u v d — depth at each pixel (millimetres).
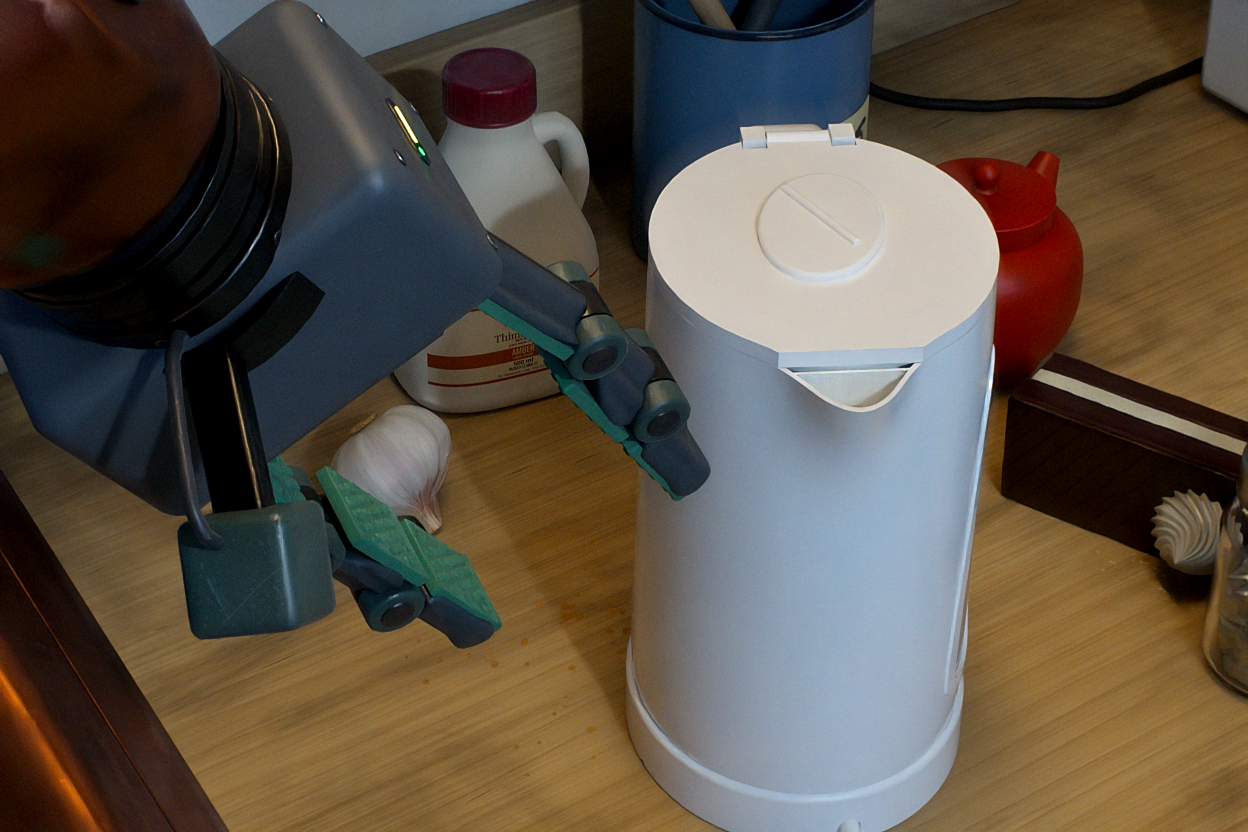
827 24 1385
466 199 680
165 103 585
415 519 1321
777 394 1035
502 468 1351
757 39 1377
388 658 1247
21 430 1371
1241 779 1192
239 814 1172
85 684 556
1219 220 1521
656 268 1067
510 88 1311
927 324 1039
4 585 553
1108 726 1216
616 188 1541
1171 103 1615
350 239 636
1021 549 1308
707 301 1049
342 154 633
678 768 1168
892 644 1110
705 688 1134
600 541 1310
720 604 1106
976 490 1109
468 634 808
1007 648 1255
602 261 1487
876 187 1110
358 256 641
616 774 1192
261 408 666
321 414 677
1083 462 1301
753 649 1109
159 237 617
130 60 559
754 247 1077
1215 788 1188
